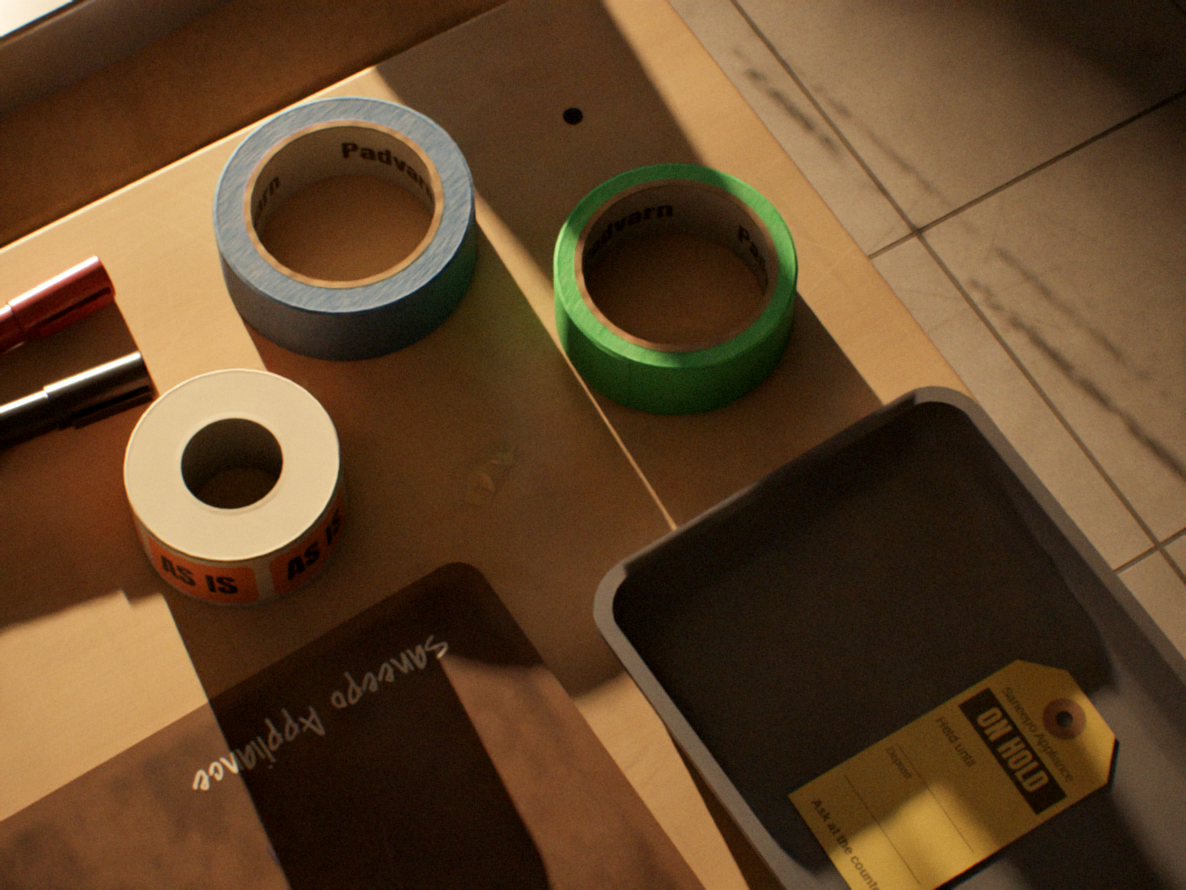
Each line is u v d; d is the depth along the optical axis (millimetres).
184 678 1061
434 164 1134
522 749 1045
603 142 1184
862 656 1063
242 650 1067
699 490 1102
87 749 1047
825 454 1076
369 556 1087
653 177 1132
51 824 1028
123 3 1225
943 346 2184
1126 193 2256
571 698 1059
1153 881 1018
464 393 1123
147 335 1136
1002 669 1060
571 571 1085
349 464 1107
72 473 1105
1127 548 2098
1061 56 2324
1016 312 2200
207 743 1045
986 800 1034
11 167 1225
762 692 1056
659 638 1067
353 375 1127
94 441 1112
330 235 1160
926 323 2194
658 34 1212
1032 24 2340
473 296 1146
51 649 1067
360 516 1096
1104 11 2348
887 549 1086
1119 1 2353
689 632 1068
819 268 1153
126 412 1118
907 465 1103
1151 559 2093
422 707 1053
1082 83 2310
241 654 1067
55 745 1047
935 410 1092
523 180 1174
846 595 1076
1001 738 1046
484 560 1087
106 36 1236
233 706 1052
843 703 1054
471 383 1126
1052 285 2212
